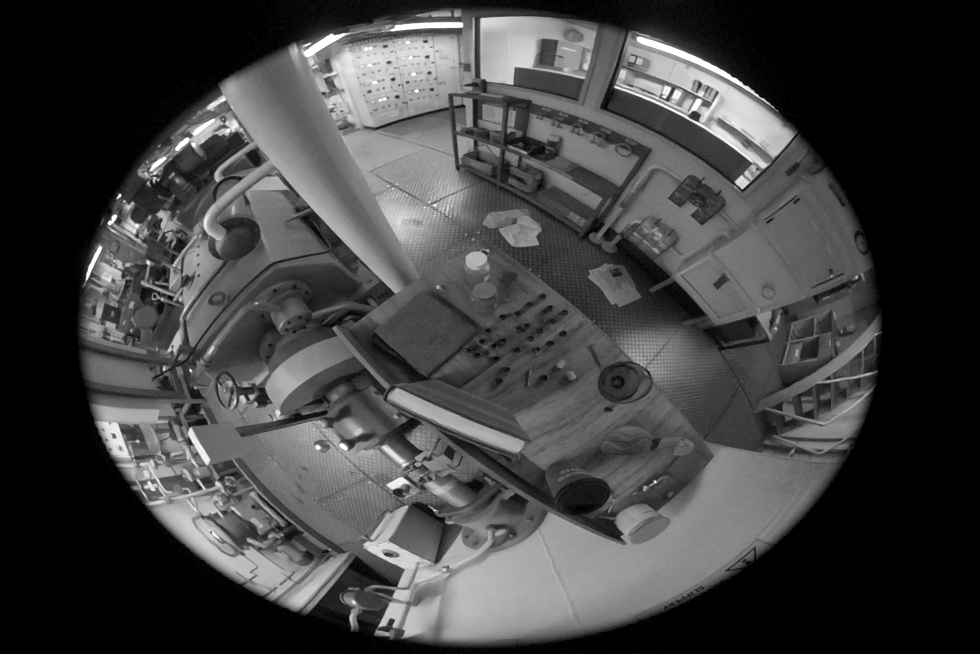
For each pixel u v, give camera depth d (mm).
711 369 1293
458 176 1702
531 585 276
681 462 406
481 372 485
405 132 1996
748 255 603
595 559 312
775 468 164
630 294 1428
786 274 449
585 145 941
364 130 2111
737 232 620
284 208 886
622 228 1365
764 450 985
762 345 1327
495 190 1650
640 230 1090
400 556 581
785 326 1373
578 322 507
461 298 524
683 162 613
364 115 1770
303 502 1038
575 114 740
